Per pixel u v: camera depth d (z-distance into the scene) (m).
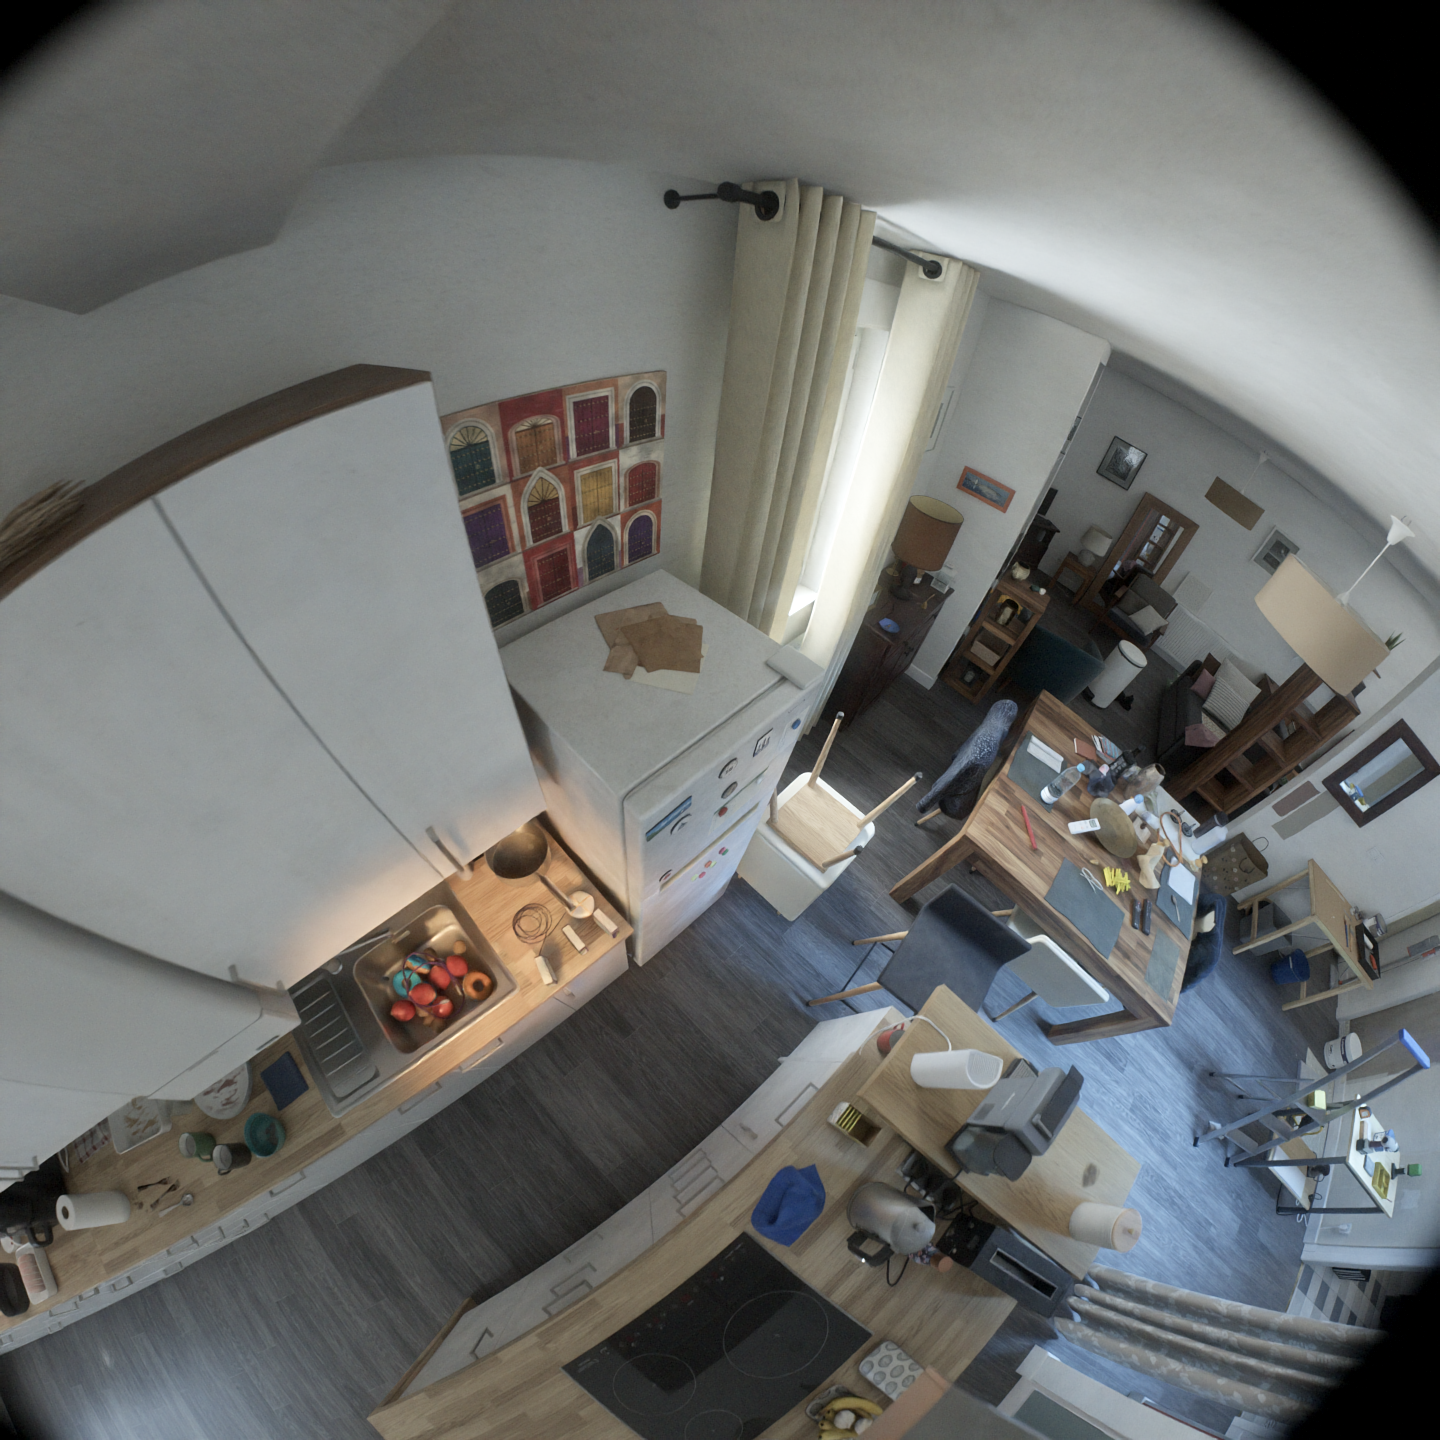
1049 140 0.141
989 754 1.906
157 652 0.338
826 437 1.062
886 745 2.919
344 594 0.470
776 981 2.071
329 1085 1.015
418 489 0.452
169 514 0.279
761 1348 0.634
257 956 0.689
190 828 0.469
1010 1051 0.952
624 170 0.491
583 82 0.198
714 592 1.308
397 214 0.383
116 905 0.417
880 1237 0.704
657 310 0.764
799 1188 0.886
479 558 0.918
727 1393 0.550
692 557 1.432
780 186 0.495
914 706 3.134
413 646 0.586
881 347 1.295
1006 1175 0.633
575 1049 1.873
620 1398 0.543
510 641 1.159
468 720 0.749
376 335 0.507
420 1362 0.684
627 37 0.129
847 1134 0.966
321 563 0.427
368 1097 1.009
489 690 0.740
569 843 1.522
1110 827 1.702
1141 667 2.778
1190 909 1.417
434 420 0.409
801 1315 0.687
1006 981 1.996
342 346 0.486
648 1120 1.693
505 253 0.522
